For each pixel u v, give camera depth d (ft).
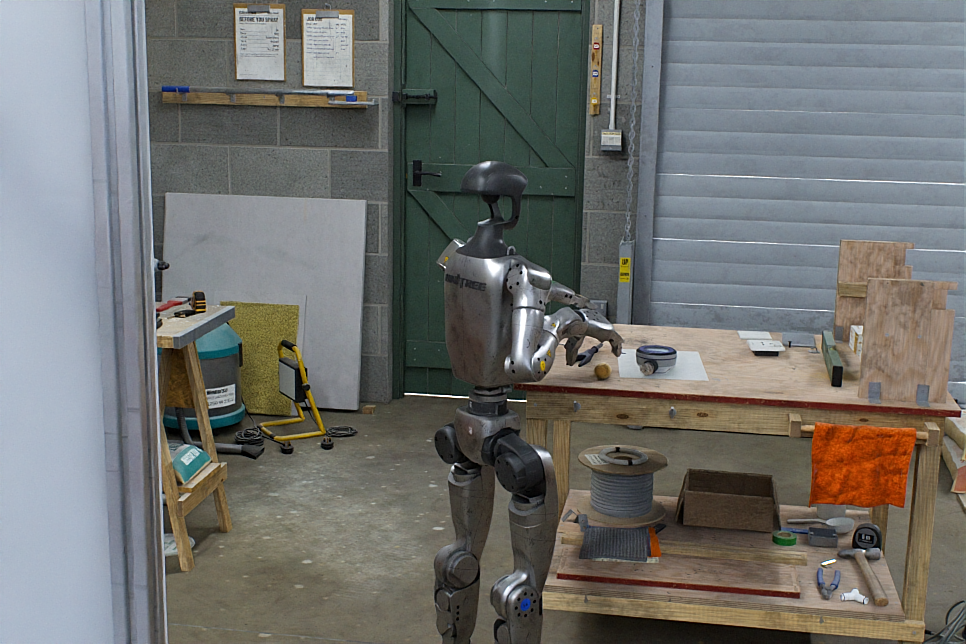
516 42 17.935
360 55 17.761
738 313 17.383
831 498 9.440
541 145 18.105
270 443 16.825
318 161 18.173
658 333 11.620
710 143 17.067
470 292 9.079
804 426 9.389
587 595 10.114
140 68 4.014
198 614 11.763
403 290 18.749
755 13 16.689
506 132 18.218
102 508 4.390
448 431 9.712
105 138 3.980
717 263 17.329
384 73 17.758
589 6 17.399
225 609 11.878
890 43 16.497
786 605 9.858
